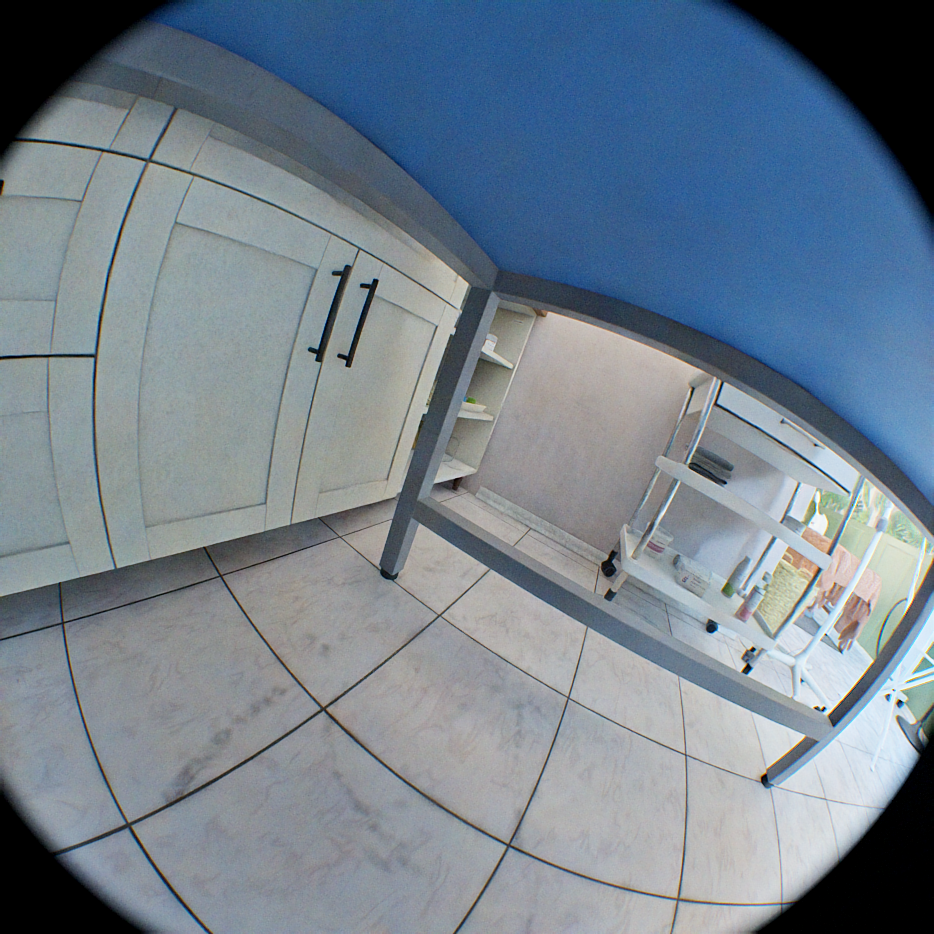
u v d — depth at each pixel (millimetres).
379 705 395
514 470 1306
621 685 558
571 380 1141
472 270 421
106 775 102
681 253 204
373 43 70
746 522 834
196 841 108
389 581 687
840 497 1982
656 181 135
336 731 329
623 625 433
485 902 138
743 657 712
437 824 239
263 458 469
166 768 164
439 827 236
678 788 294
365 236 410
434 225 317
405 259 502
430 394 880
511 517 1308
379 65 91
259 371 396
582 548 1176
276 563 592
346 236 385
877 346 86
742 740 382
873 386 121
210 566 495
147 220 162
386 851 190
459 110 134
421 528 968
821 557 422
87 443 209
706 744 388
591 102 91
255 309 343
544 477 1243
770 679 614
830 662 741
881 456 172
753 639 529
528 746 385
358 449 666
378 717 375
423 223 303
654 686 566
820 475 443
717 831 181
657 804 270
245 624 426
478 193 256
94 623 250
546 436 1220
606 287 370
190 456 353
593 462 1136
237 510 455
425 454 595
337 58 81
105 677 203
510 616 708
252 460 452
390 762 312
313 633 476
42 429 153
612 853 196
